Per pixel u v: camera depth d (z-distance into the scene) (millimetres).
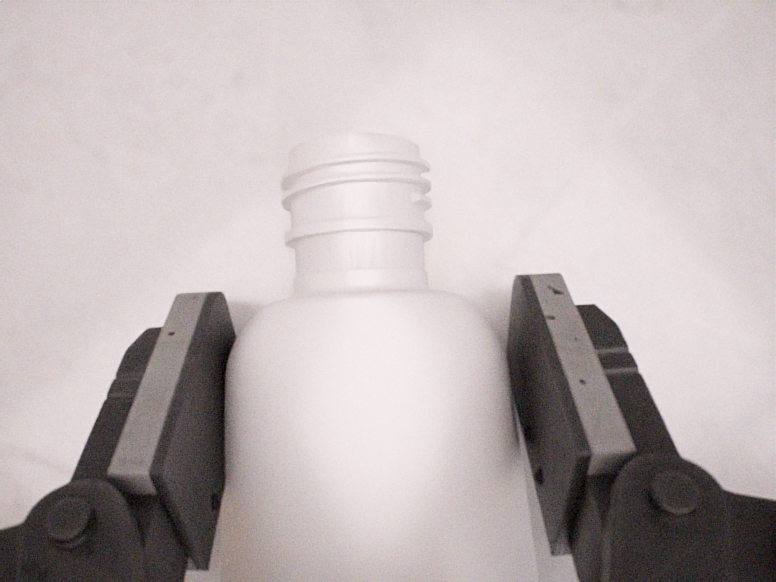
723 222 111
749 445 108
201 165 113
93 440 76
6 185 113
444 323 87
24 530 60
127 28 115
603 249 111
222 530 92
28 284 112
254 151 113
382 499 82
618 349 84
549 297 88
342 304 85
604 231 111
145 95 114
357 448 83
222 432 92
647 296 110
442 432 84
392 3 115
